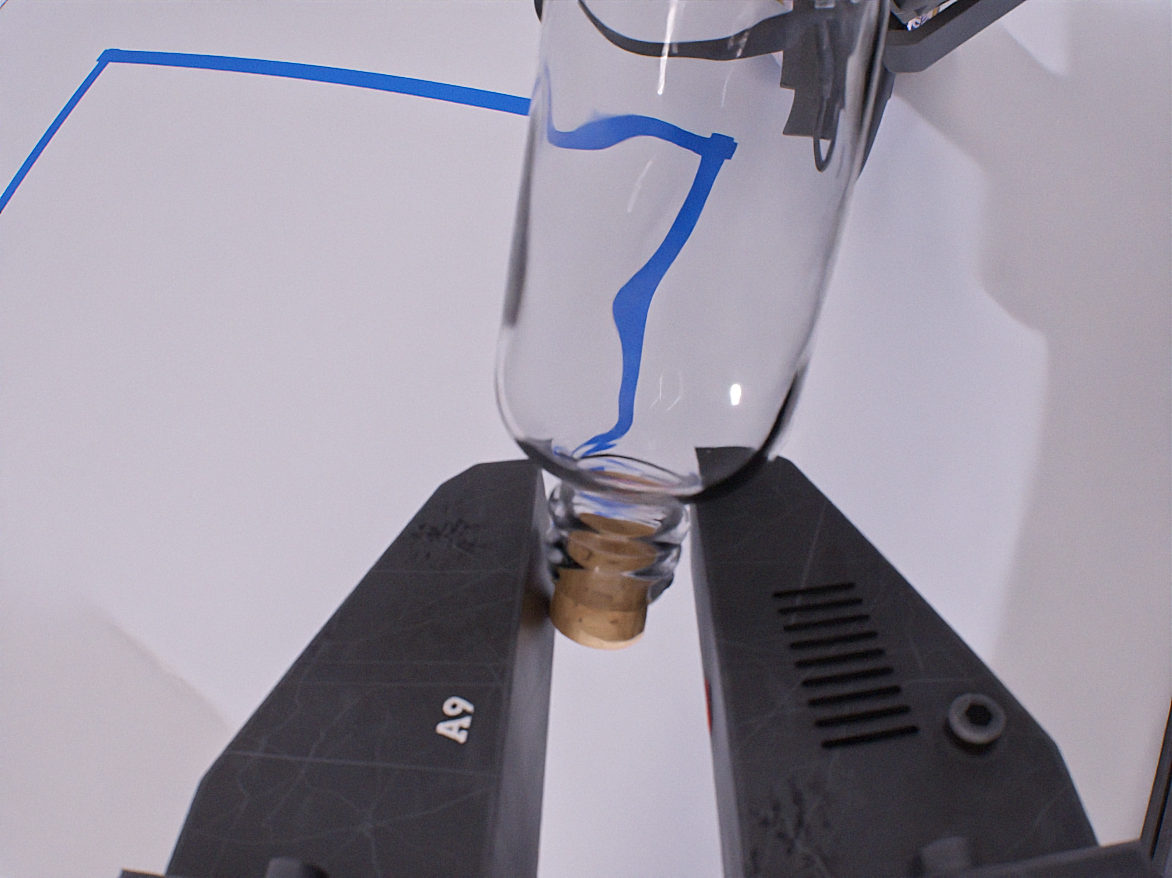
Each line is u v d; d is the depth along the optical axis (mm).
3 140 447
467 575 97
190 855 66
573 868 266
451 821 68
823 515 99
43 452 350
